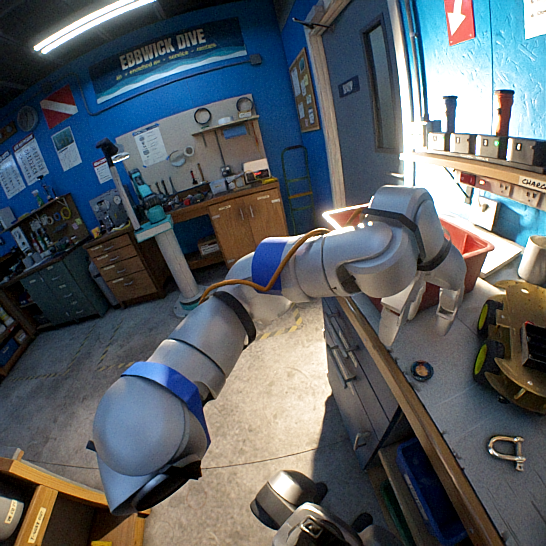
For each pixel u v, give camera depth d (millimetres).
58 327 2339
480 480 146
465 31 350
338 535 201
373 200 177
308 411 1098
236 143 2211
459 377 261
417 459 441
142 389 129
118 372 1565
